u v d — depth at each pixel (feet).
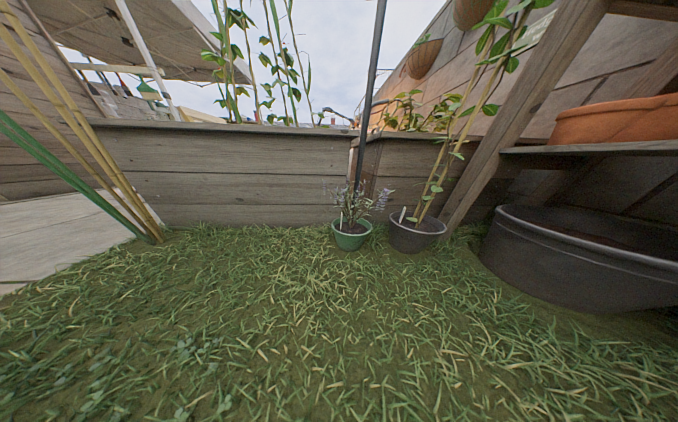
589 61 1.242
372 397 0.563
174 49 6.641
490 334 0.778
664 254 0.872
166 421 0.486
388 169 1.468
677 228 0.925
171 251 1.350
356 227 1.406
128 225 1.228
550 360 0.675
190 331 0.718
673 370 0.659
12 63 2.394
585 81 1.267
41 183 2.650
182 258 1.213
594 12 0.703
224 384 0.586
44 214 2.000
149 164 1.297
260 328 0.756
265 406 0.537
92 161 3.222
